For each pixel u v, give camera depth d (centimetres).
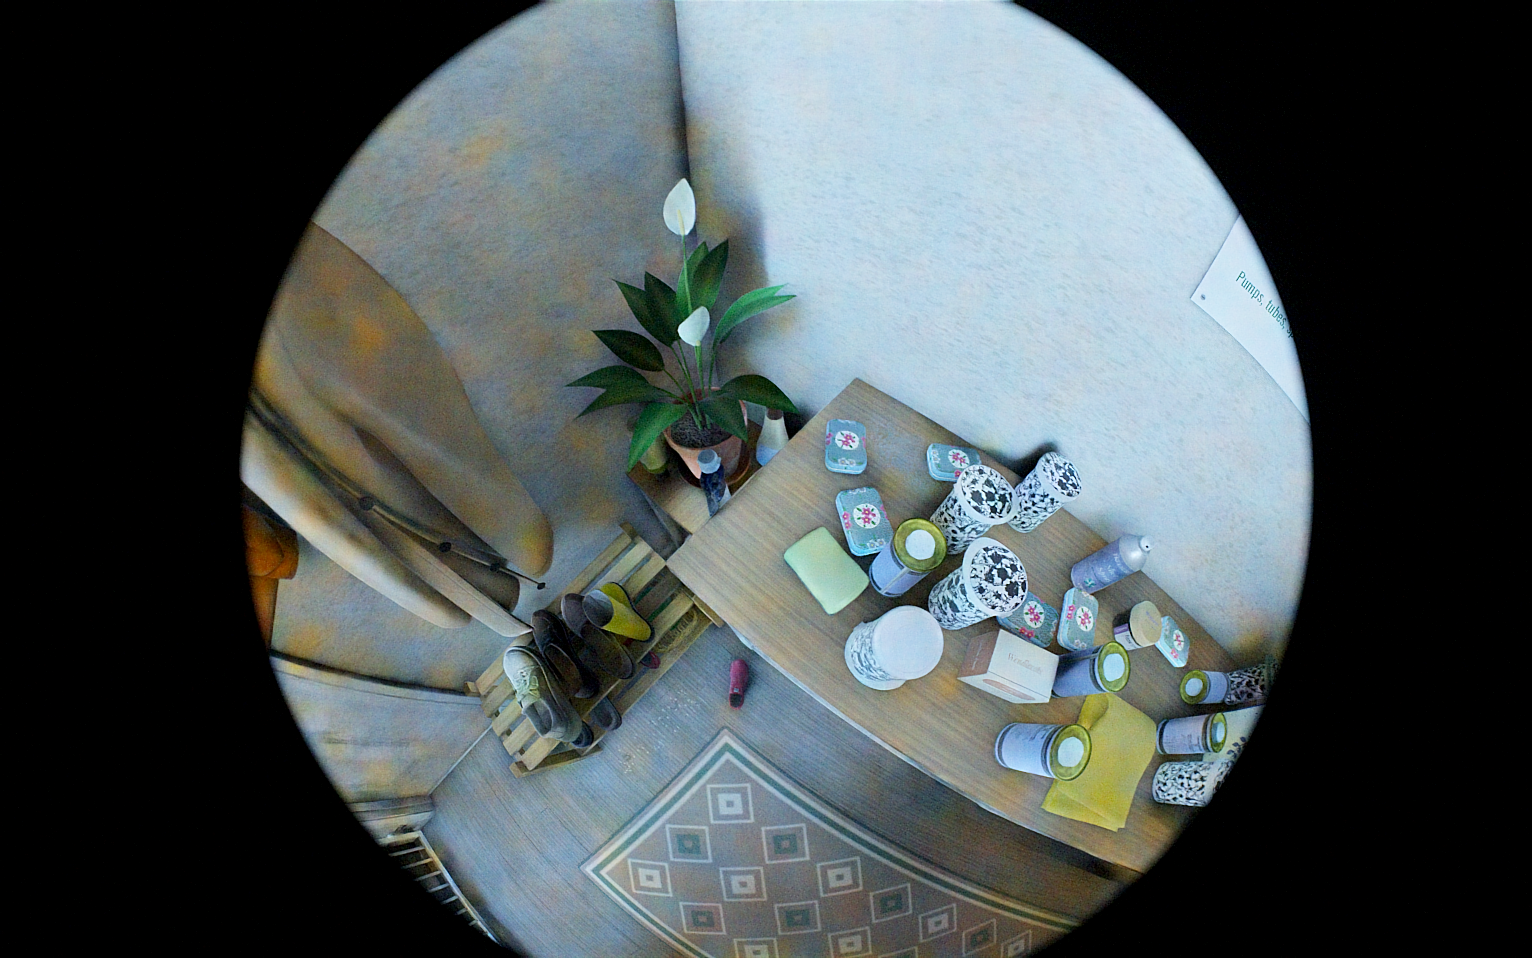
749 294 46.3
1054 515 41.3
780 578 37.3
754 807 77.6
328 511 14.8
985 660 27.3
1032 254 25.4
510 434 47.3
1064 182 18.0
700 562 38.2
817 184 34.8
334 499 16.0
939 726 28.2
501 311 35.5
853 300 45.4
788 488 43.6
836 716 94.2
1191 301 15.4
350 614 29.0
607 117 27.7
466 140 17.4
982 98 16.6
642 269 50.3
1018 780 23.6
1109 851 15.1
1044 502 34.0
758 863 66.7
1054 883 48.0
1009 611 24.9
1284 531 13.7
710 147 37.8
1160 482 27.9
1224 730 13.4
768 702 96.9
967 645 32.7
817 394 65.3
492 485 38.9
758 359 69.5
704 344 74.4
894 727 28.5
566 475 62.6
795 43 20.0
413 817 46.5
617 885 57.7
